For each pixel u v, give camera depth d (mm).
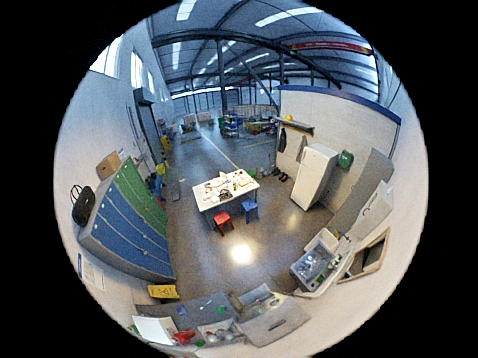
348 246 926
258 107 11570
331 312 189
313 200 2302
